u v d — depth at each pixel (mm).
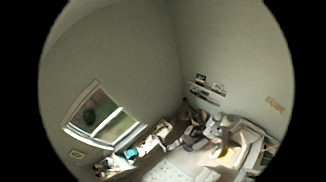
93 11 216
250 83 540
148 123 1406
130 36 612
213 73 945
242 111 802
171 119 2120
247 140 597
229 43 533
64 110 265
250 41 325
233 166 482
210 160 1034
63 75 235
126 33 569
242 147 701
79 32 232
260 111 480
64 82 257
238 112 884
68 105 315
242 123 751
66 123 281
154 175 1008
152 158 1409
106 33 435
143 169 1158
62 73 221
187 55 1099
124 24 506
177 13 686
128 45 644
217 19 449
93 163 539
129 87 849
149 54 865
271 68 218
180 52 1159
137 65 816
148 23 662
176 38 1015
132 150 1090
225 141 898
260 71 366
